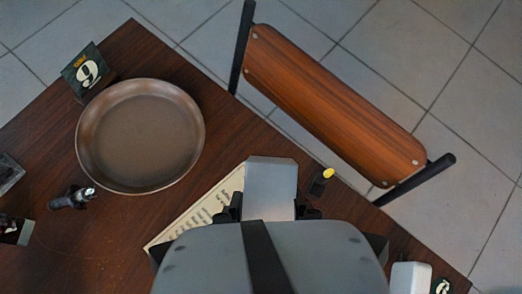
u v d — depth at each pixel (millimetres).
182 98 600
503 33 1768
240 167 584
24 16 1493
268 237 156
